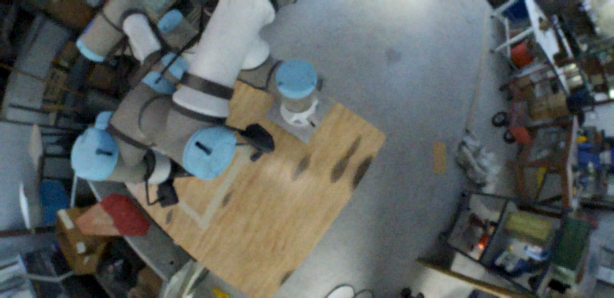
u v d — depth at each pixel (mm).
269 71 295
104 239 527
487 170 1160
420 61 1316
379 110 1292
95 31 120
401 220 1254
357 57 1313
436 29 1340
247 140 351
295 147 501
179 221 490
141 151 141
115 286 508
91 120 1099
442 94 1302
